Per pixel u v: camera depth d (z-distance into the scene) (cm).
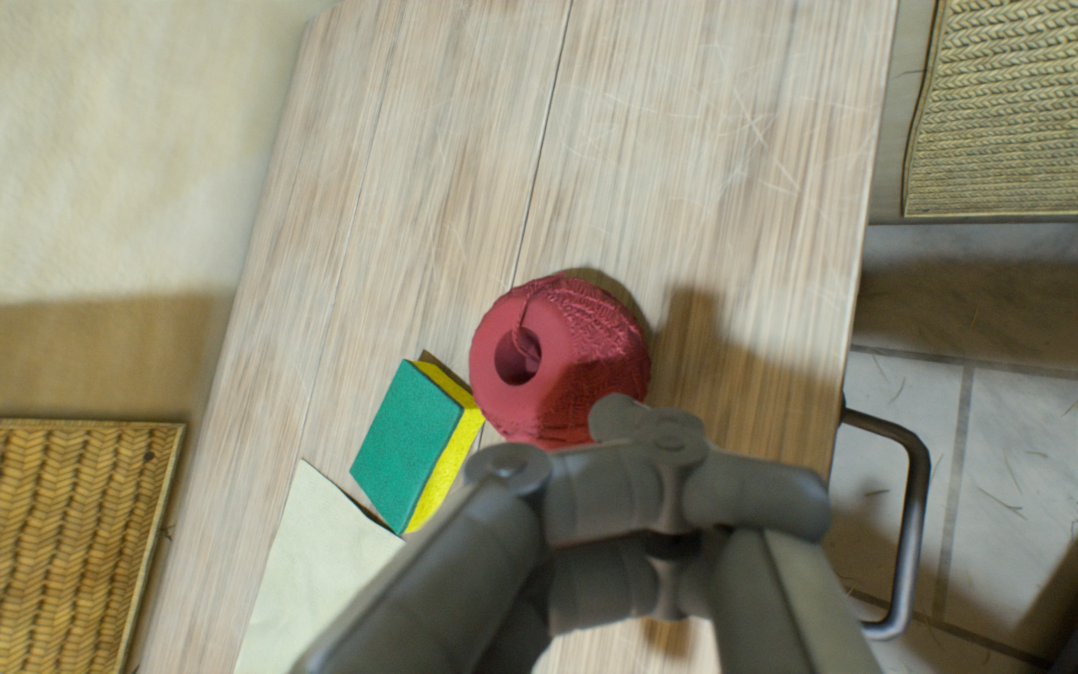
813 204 18.4
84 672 40.7
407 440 25.5
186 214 43.2
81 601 40.0
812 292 17.8
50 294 36.7
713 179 20.9
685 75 22.6
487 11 32.2
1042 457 68.2
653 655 18.7
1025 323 71.8
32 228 35.5
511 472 8.6
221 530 39.8
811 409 17.2
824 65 19.1
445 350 28.5
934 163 62.0
